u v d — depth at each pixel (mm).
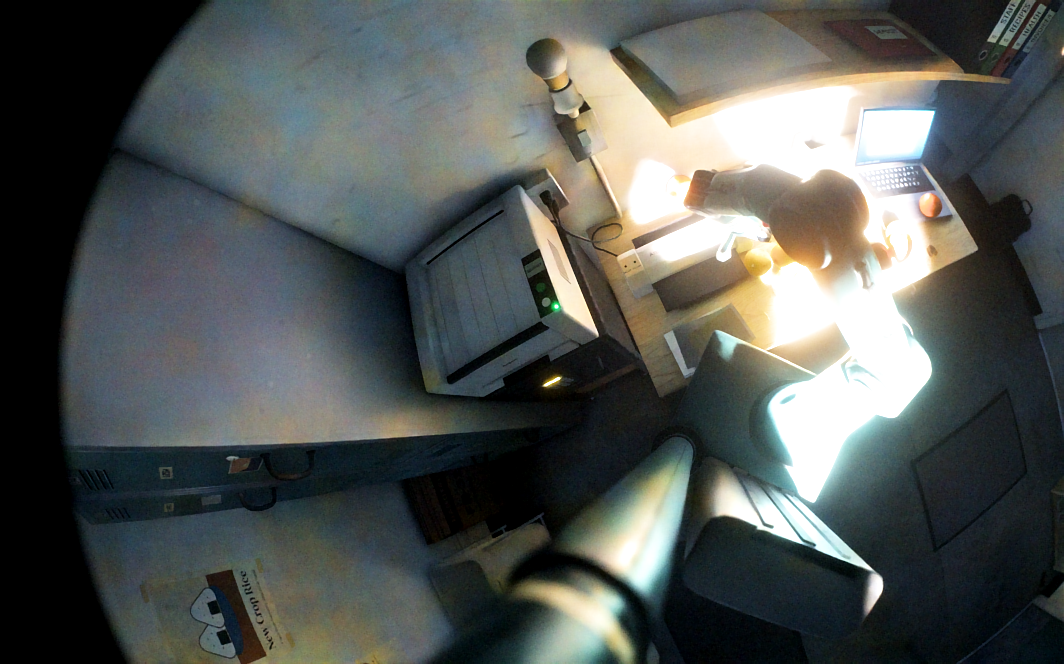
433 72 299
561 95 378
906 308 1389
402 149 401
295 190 315
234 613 285
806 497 490
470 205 623
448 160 482
